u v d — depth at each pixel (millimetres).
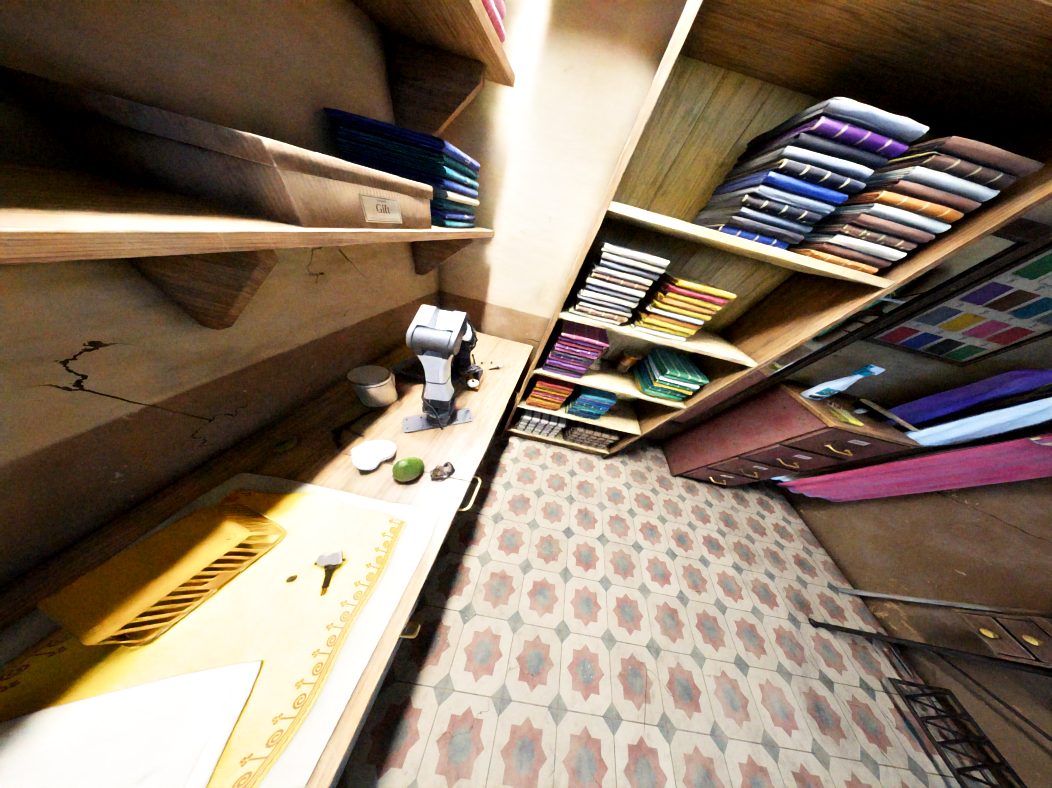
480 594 923
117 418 345
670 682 846
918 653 1044
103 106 203
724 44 460
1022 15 308
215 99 315
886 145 409
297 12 352
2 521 292
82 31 228
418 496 512
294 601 348
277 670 299
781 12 380
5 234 125
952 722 927
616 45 520
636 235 789
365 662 321
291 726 271
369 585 378
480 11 363
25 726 237
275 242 236
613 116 600
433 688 725
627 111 590
